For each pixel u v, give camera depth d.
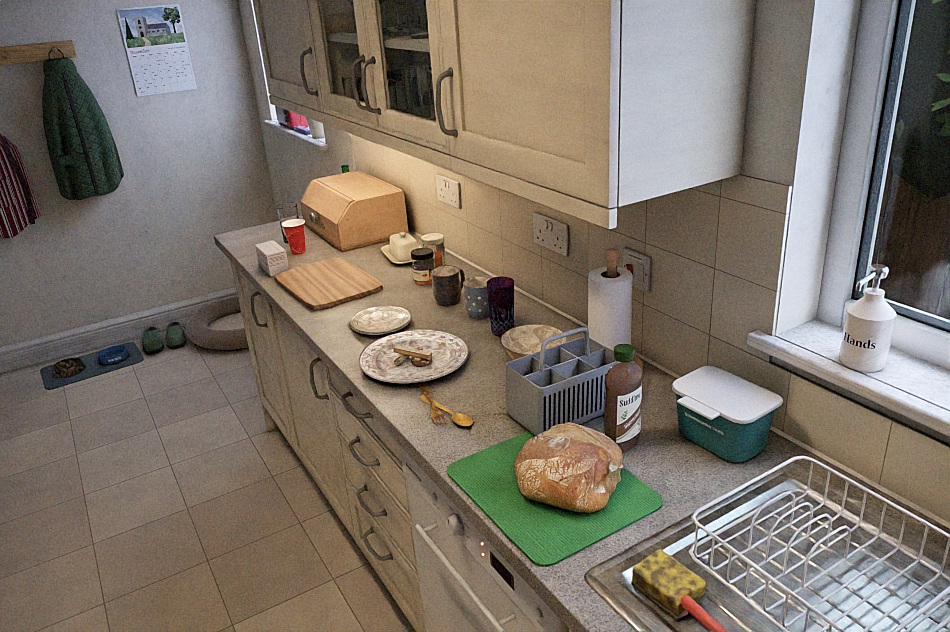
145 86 3.799
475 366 1.782
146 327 4.193
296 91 2.465
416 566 1.851
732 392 1.400
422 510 1.661
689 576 1.090
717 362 1.555
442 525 1.572
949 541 1.066
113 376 3.787
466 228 2.360
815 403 1.365
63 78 3.506
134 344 4.104
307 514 2.715
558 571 1.167
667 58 1.193
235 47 3.965
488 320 2.007
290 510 2.742
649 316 1.705
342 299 2.171
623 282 1.585
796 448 1.411
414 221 2.692
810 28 1.184
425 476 1.563
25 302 3.846
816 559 1.159
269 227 2.890
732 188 1.397
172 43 3.797
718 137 1.314
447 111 1.619
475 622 1.558
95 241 3.924
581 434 1.328
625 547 1.205
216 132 4.058
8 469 3.097
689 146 1.284
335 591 2.366
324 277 2.329
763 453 1.404
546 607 1.221
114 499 2.868
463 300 2.138
